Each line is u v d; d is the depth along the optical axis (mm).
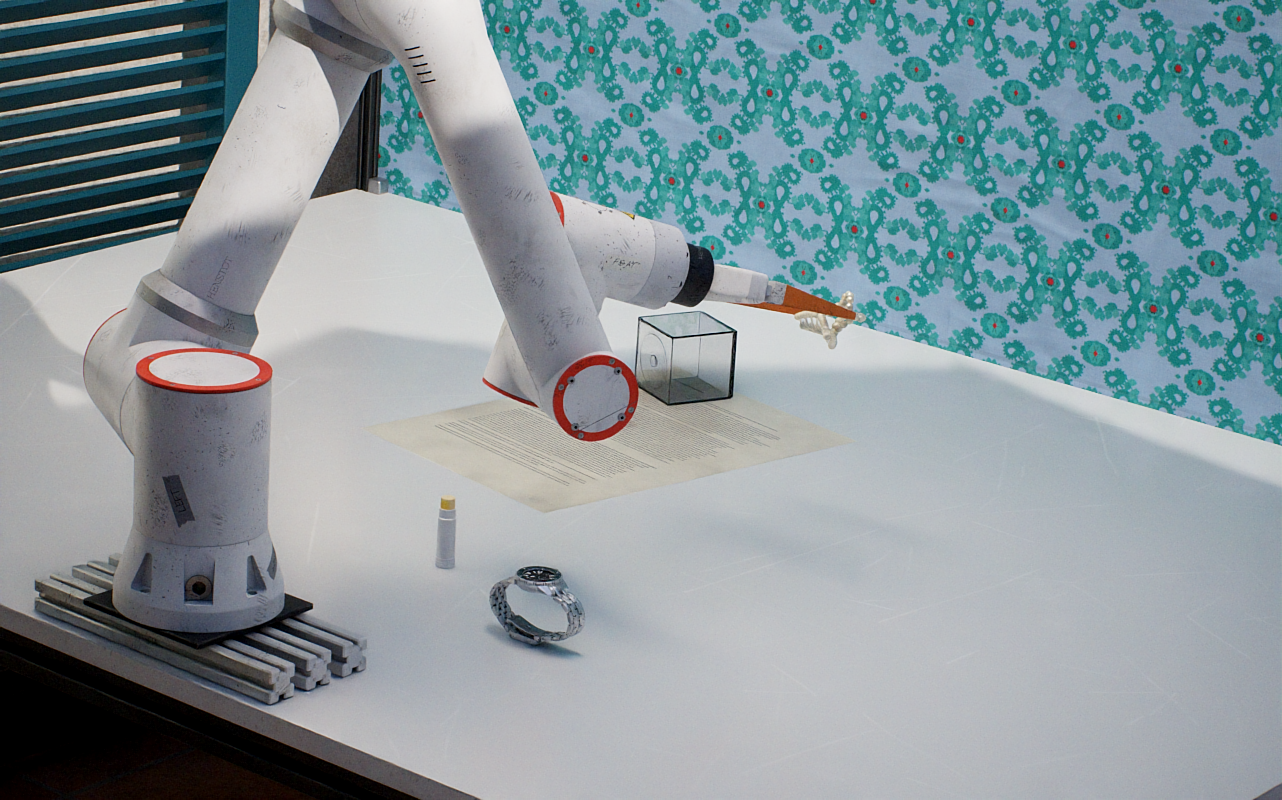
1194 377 4036
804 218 4326
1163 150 4002
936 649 3367
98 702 3288
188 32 4642
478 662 3272
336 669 3221
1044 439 3956
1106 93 4032
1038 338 4155
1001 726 3207
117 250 4416
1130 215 4045
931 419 3997
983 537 3656
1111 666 3353
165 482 3181
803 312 3562
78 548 3475
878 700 3246
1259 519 3755
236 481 3187
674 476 3770
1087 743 3182
